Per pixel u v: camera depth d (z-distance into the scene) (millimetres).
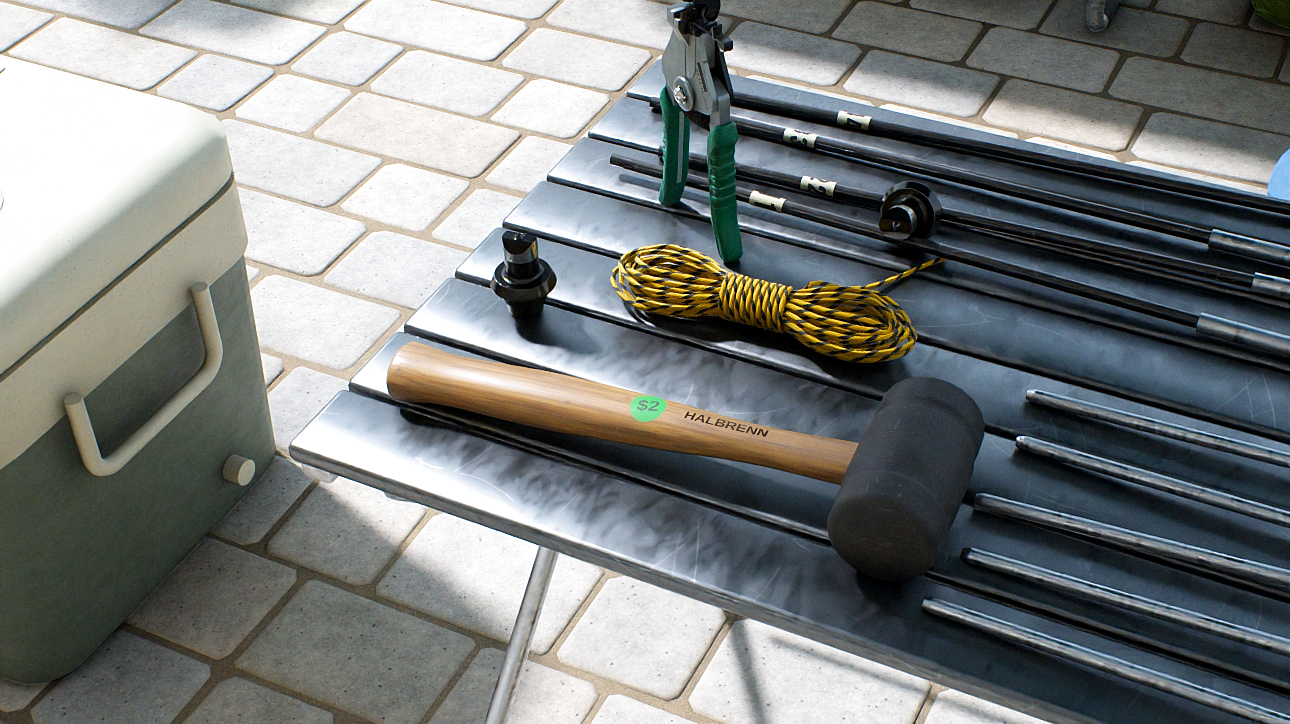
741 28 2207
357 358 1716
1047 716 785
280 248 1861
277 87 2125
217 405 1470
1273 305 1006
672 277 997
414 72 2143
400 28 2230
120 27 2256
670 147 1052
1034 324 994
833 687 1379
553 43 2192
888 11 2232
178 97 2111
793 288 1026
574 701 1375
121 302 1307
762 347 984
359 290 1801
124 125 1369
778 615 829
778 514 880
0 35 2242
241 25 2246
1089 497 884
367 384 967
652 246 1020
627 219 1085
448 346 992
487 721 1219
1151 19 2201
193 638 1436
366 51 2186
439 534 1522
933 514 813
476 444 926
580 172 1127
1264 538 859
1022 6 2235
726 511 889
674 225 1078
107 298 1291
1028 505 869
